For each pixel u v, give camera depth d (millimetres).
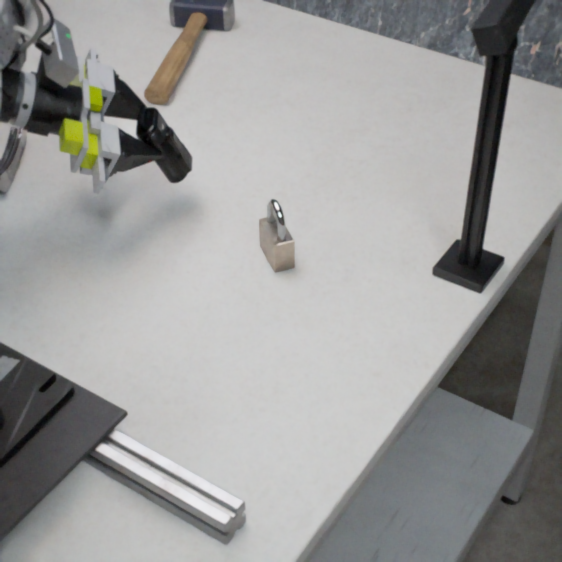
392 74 1406
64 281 1085
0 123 1323
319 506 862
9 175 1215
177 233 1145
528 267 2399
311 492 873
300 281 1081
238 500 831
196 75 1411
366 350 1002
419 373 977
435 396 1787
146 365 990
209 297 1063
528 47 1365
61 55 979
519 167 1234
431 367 983
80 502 868
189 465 896
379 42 1476
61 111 1034
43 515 858
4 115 1018
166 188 1211
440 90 1372
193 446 912
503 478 1650
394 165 1241
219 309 1049
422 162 1245
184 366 988
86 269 1100
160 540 838
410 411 956
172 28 1517
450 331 1020
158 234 1144
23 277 1091
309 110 1338
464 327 1025
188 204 1186
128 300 1061
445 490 1634
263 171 1235
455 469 1665
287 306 1051
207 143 1282
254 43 1478
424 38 1452
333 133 1296
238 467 894
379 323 1030
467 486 1639
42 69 1011
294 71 1416
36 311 1050
